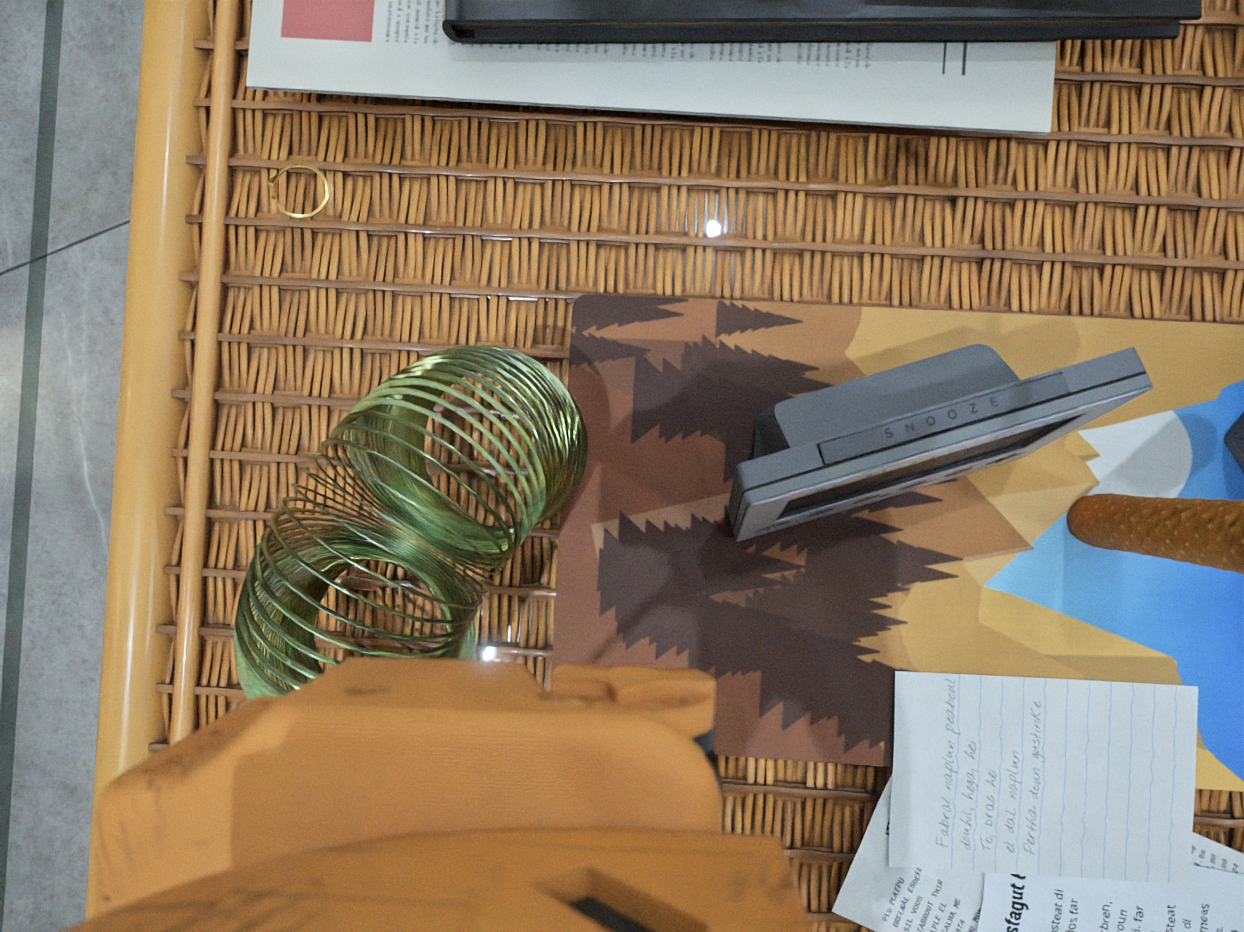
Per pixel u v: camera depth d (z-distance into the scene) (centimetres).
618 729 8.4
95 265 82.2
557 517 30.9
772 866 7.2
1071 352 28.3
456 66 27.8
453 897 6.4
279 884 6.5
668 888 6.8
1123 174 30.3
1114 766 28.0
